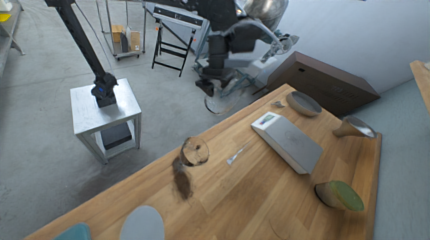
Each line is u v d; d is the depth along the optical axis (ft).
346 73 4.388
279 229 1.394
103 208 1.241
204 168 1.666
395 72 3.916
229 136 2.066
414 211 1.310
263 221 1.414
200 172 1.624
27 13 8.052
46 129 3.786
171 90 5.911
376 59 4.118
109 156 3.242
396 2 3.626
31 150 3.376
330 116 2.957
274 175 1.782
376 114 3.278
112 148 3.348
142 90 5.563
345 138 2.560
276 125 2.190
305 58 4.610
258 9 4.258
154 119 4.715
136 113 2.321
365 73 4.357
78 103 2.229
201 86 1.165
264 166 1.841
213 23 0.932
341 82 3.931
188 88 6.233
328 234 1.448
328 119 2.867
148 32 9.603
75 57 6.158
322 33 4.900
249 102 6.413
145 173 1.502
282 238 1.348
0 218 2.541
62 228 1.111
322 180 1.869
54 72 5.290
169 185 1.469
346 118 2.375
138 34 6.172
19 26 6.965
